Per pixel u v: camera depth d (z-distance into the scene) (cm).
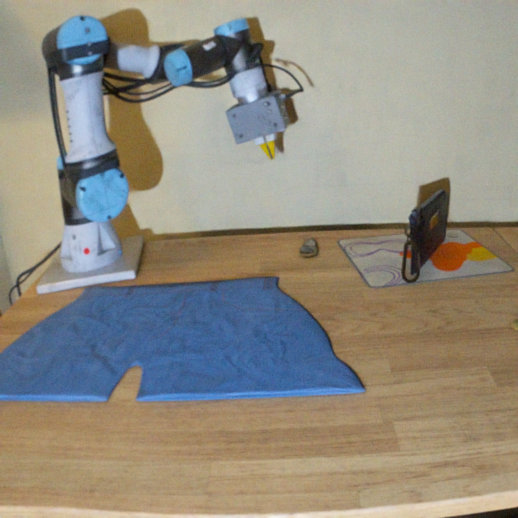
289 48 96.8
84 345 62.2
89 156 66.8
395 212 116.5
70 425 48.5
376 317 74.0
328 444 50.3
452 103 107.8
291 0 92.2
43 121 90.8
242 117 86.1
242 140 88.3
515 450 50.4
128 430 49.3
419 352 66.2
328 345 66.2
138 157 100.0
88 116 65.1
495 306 78.4
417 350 66.6
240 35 78.8
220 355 62.5
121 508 39.7
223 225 110.6
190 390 55.5
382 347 67.0
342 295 79.8
